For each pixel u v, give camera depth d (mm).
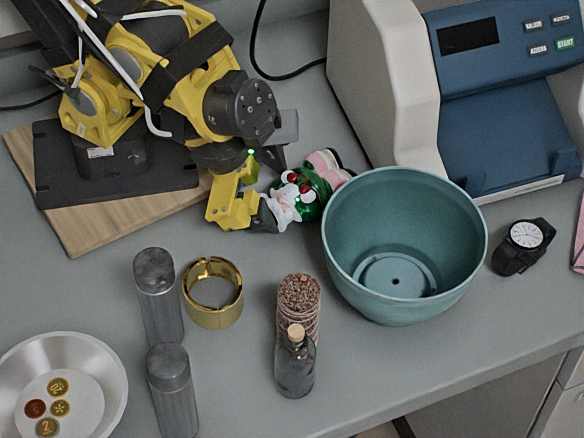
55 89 1211
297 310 911
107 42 919
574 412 1274
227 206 980
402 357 989
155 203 1088
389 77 994
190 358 985
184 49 894
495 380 1374
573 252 1066
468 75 1009
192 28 939
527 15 1017
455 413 1567
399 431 1892
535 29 1017
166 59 882
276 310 949
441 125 1101
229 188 995
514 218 1098
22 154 1129
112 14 882
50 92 1207
